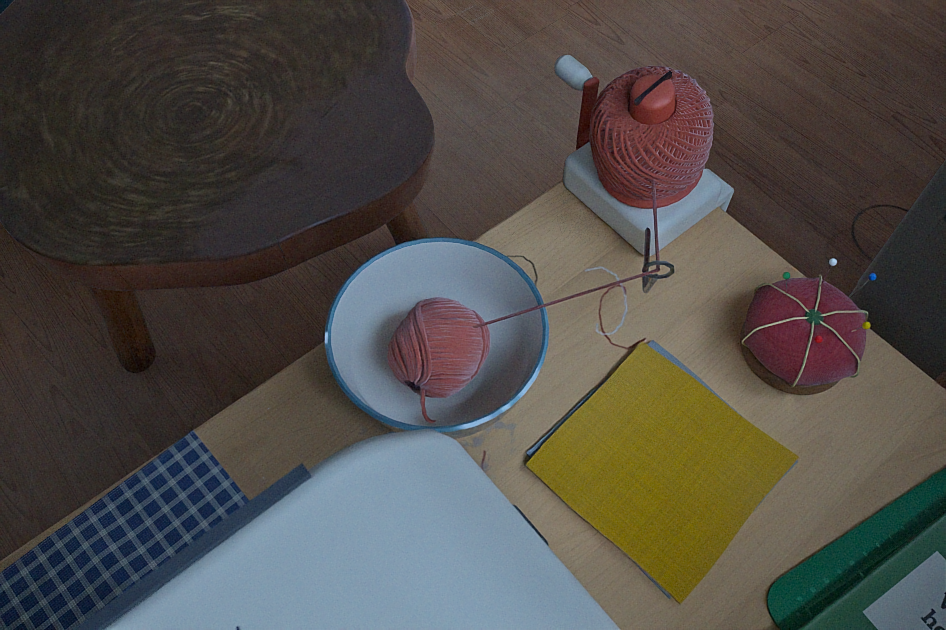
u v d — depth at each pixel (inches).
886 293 46.80
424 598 7.36
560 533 19.29
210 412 52.75
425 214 60.60
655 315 22.26
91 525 19.45
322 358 21.74
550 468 19.86
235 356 54.80
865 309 48.90
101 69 43.65
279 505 7.85
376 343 21.20
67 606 18.58
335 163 40.10
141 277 38.40
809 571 18.64
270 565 7.51
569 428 20.38
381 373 20.91
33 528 49.08
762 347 20.28
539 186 61.78
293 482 7.87
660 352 21.55
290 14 45.65
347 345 20.32
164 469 20.20
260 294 57.26
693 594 18.54
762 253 23.24
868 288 47.71
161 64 43.77
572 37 69.97
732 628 18.16
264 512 7.83
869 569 18.64
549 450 20.09
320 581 7.43
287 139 40.93
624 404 20.68
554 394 21.11
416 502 8.00
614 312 22.33
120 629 7.27
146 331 51.98
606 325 22.12
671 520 19.17
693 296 22.55
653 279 19.48
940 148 63.10
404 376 19.61
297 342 55.27
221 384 53.76
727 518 19.17
